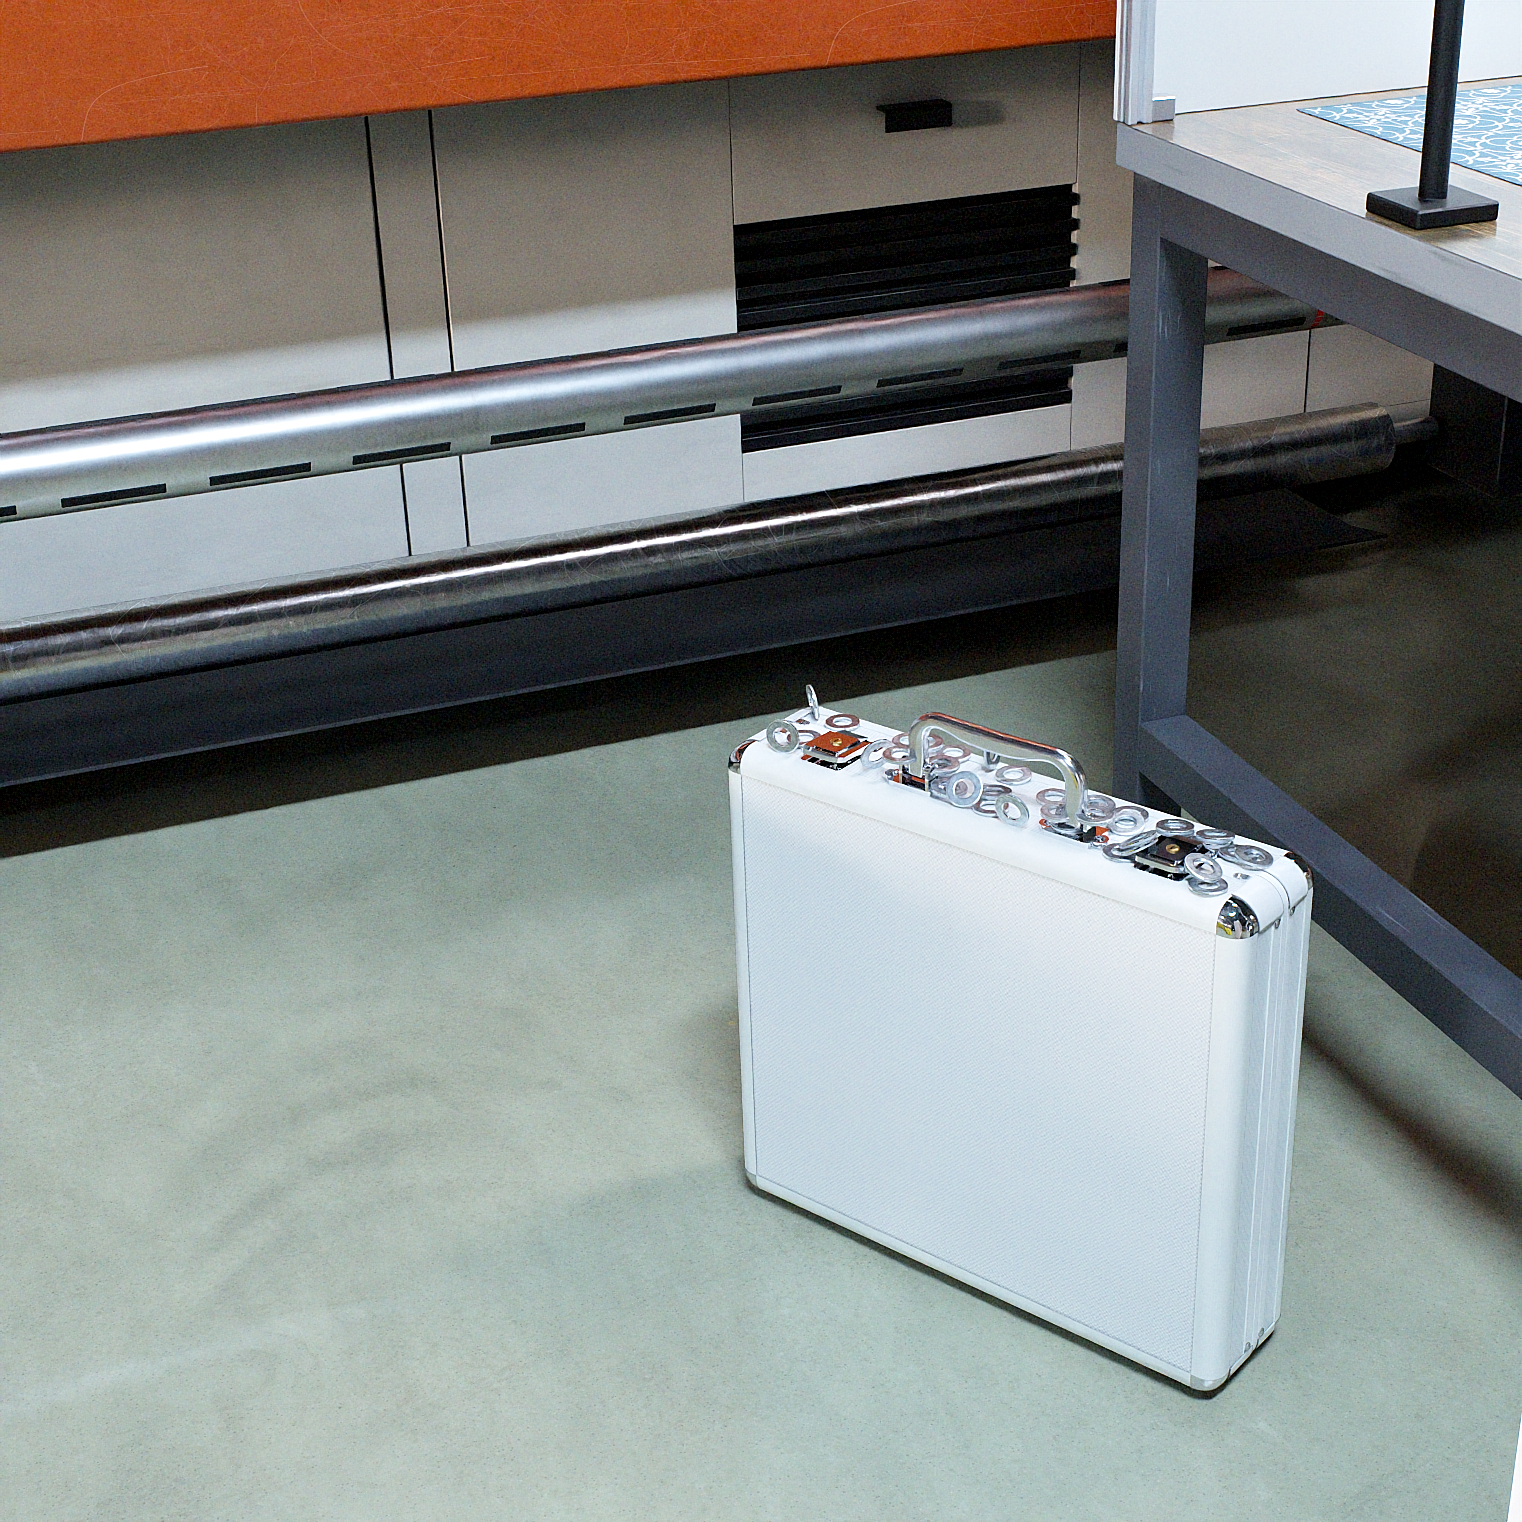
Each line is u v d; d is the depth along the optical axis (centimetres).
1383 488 314.5
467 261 247.4
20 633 230.2
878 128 257.5
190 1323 171.1
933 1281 172.6
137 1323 171.2
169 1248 178.9
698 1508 153.2
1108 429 282.4
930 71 257.0
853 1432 159.0
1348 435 273.6
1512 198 159.7
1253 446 270.1
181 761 252.8
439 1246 178.1
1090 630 276.0
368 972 213.4
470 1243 178.3
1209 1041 148.0
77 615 232.7
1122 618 201.7
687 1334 168.3
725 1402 162.0
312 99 209.7
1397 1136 186.6
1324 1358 164.0
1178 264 186.0
